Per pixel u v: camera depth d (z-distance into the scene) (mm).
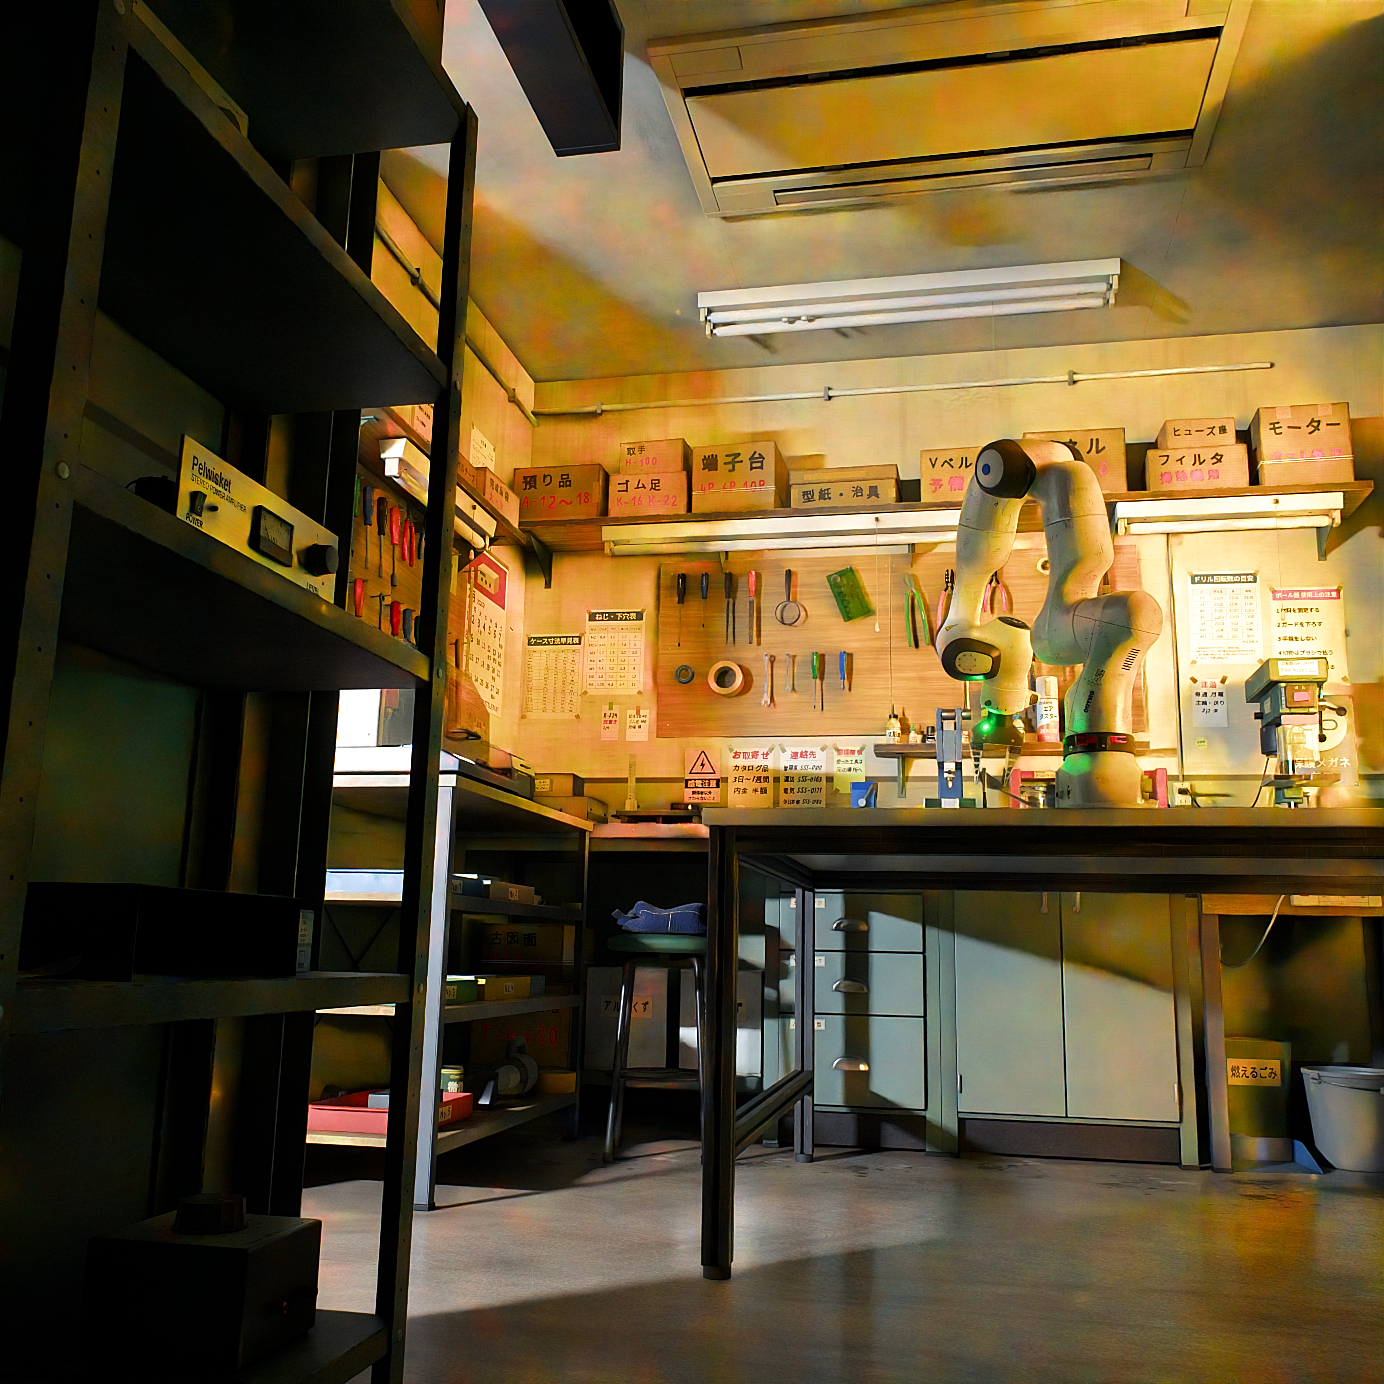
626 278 3916
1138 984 3332
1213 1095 3242
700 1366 1628
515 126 3201
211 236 1233
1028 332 4198
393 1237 1416
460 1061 3860
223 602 1160
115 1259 1232
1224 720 3950
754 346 4338
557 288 3985
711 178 3386
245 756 1602
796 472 4123
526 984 3330
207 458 1115
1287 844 2020
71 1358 1230
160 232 1228
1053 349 4289
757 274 3876
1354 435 4037
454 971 3724
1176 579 4063
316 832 1708
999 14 2753
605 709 4362
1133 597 2184
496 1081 3105
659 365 4496
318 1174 2906
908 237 3657
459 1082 3019
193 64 1225
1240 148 3223
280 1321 1263
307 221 1233
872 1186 2913
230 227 1217
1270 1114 3549
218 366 1513
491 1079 3097
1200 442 3916
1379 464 4005
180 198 1171
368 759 2759
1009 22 2768
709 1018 2137
